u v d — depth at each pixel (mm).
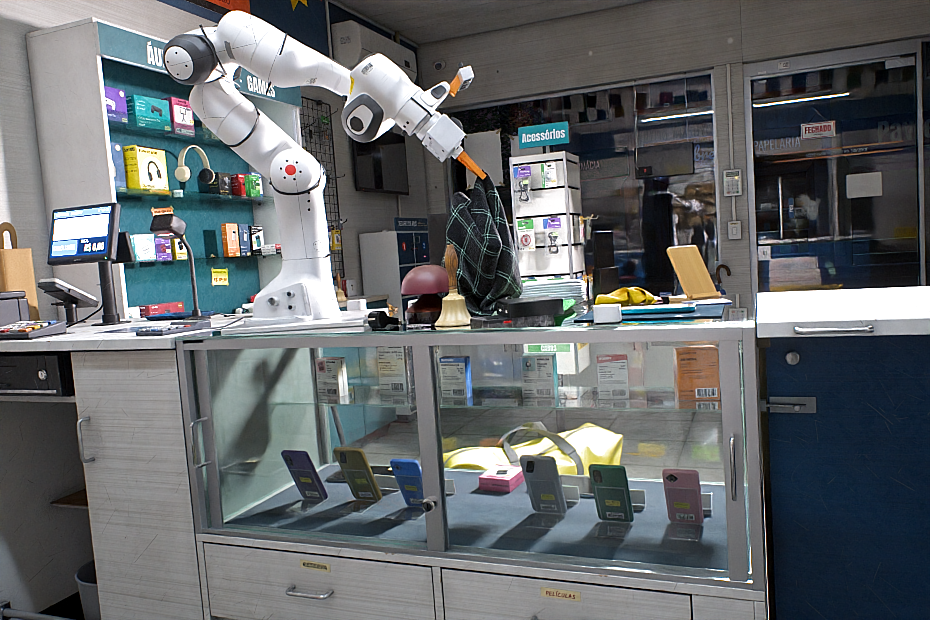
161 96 3197
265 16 3921
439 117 1528
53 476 2262
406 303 4730
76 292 2311
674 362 1626
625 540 1451
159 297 3146
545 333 1304
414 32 5334
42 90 2615
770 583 1713
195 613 1685
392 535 1562
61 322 1927
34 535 2197
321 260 1686
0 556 2098
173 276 3225
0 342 1817
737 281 4974
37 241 2637
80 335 1847
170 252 3096
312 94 4313
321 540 1532
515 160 3322
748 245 4924
